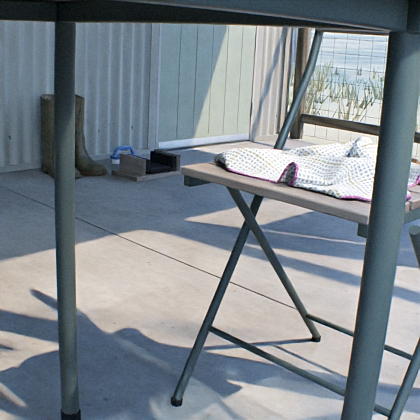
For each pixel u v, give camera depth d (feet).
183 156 11.597
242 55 12.930
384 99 1.738
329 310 5.209
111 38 10.528
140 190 8.897
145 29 11.014
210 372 4.134
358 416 1.972
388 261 1.823
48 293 5.231
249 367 4.225
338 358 4.401
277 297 5.428
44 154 9.643
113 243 6.591
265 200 8.721
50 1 2.753
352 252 6.718
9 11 2.616
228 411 3.695
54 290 5.301
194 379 4.036
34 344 4.350
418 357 2.917
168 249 6.504
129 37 10.752
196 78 12.130
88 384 3.893
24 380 3.878
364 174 2.918
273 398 3.858
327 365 4.296
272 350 4.479
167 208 8.045
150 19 2.369
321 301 5.387
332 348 4.547
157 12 2.335
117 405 3.687
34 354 4.212
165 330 4.701
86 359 4.200
